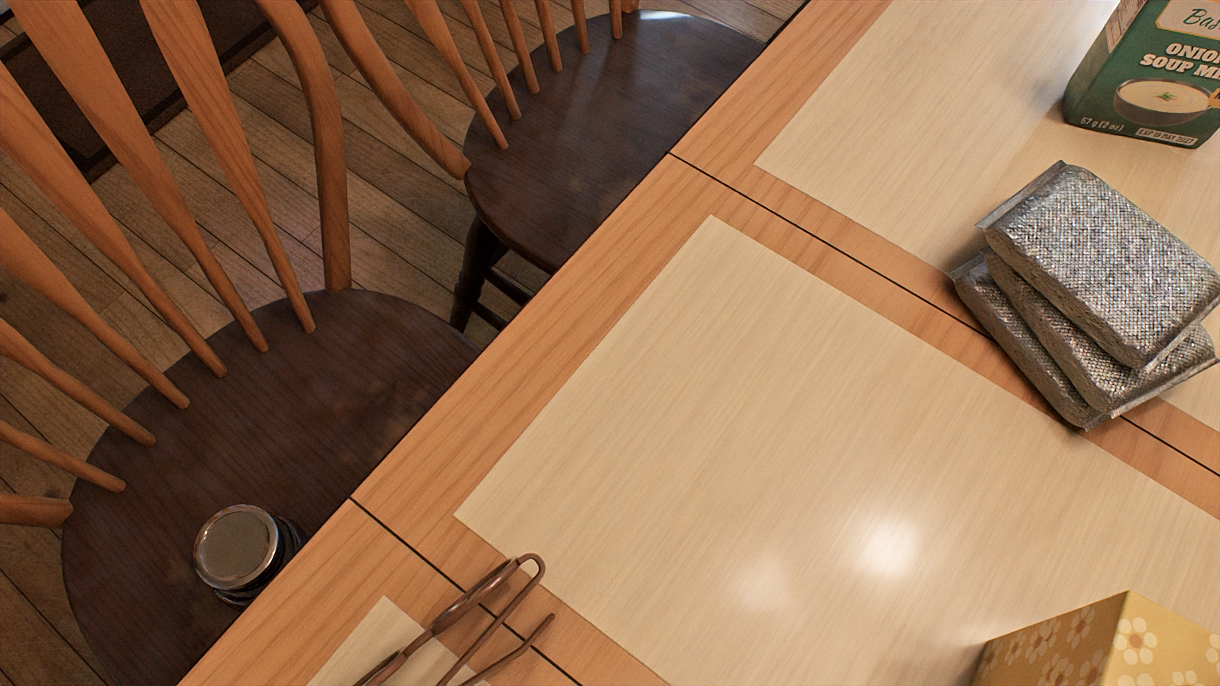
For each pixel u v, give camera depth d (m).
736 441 0.453
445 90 1.583
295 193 1.461
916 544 0.427
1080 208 0.457
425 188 1.469
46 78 1.585
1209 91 0.516
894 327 0.489
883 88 0.582
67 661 1.081
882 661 0.399
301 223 1.430
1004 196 0.538
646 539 0.427
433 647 0.400
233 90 1.579
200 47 0.618
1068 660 0.310
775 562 0.422
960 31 0.612
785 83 0.583
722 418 0.460
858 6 0.624
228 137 0.669
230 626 0.407
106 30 1.650
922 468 0.447
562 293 0.498
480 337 1.327
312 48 0.664
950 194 0.537
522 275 1.384
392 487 0.439
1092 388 0.432
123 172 1.480
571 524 0.430
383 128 1.535
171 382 0.772
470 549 0.424
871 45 0.603
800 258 0.512
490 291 1.369
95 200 0.637
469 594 0.407
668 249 0.514
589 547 0.425
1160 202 0.538
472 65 1.616
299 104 1.562
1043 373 0.457
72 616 1.110
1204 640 0.284
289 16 0.637
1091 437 0.458
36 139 0.582
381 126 1.538
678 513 0.434
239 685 0.390
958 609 0.412
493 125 0.916
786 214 0.528
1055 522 0.433
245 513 0.626
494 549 0.424
